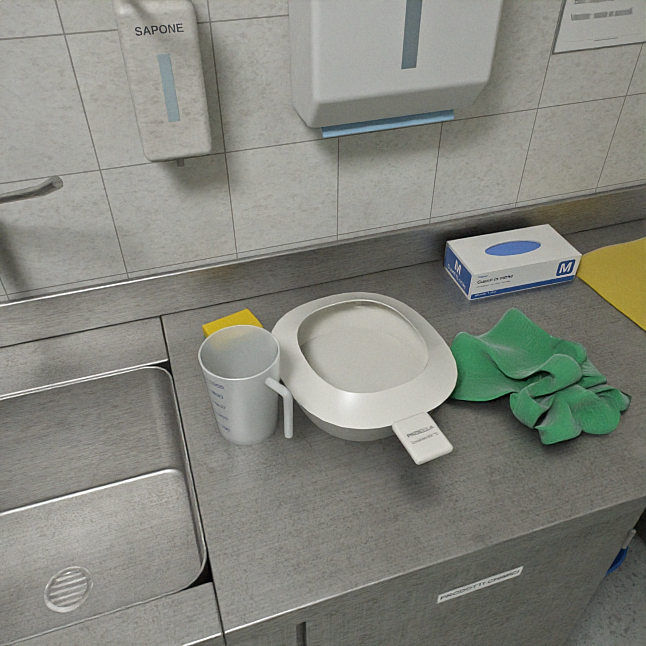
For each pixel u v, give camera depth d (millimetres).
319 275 1225
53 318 1092
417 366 1053
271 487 872
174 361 1068
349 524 827
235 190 1065
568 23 1067
